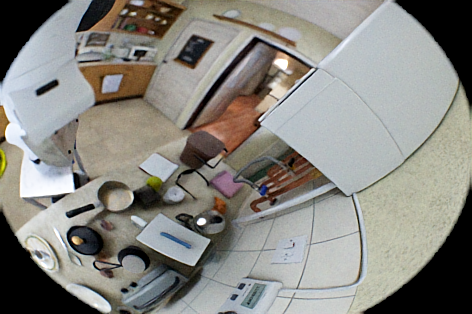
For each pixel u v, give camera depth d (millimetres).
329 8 407
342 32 686
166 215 490
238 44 1338
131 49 1346
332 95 180
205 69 1670
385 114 147
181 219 482
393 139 155
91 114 1443
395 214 108
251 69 2026
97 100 1482
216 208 599
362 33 92
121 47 1255
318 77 175
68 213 203
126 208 384
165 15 1203
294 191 477
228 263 309
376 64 115
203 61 1625
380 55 100
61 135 86
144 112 2135
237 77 2002
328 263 128
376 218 140
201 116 2355
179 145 834
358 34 98
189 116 2126
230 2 957
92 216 303
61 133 86
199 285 236
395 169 175
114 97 1741
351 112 178
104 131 1438
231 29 1243
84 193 341
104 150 1285
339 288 54
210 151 670
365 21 70
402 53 67
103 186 386
